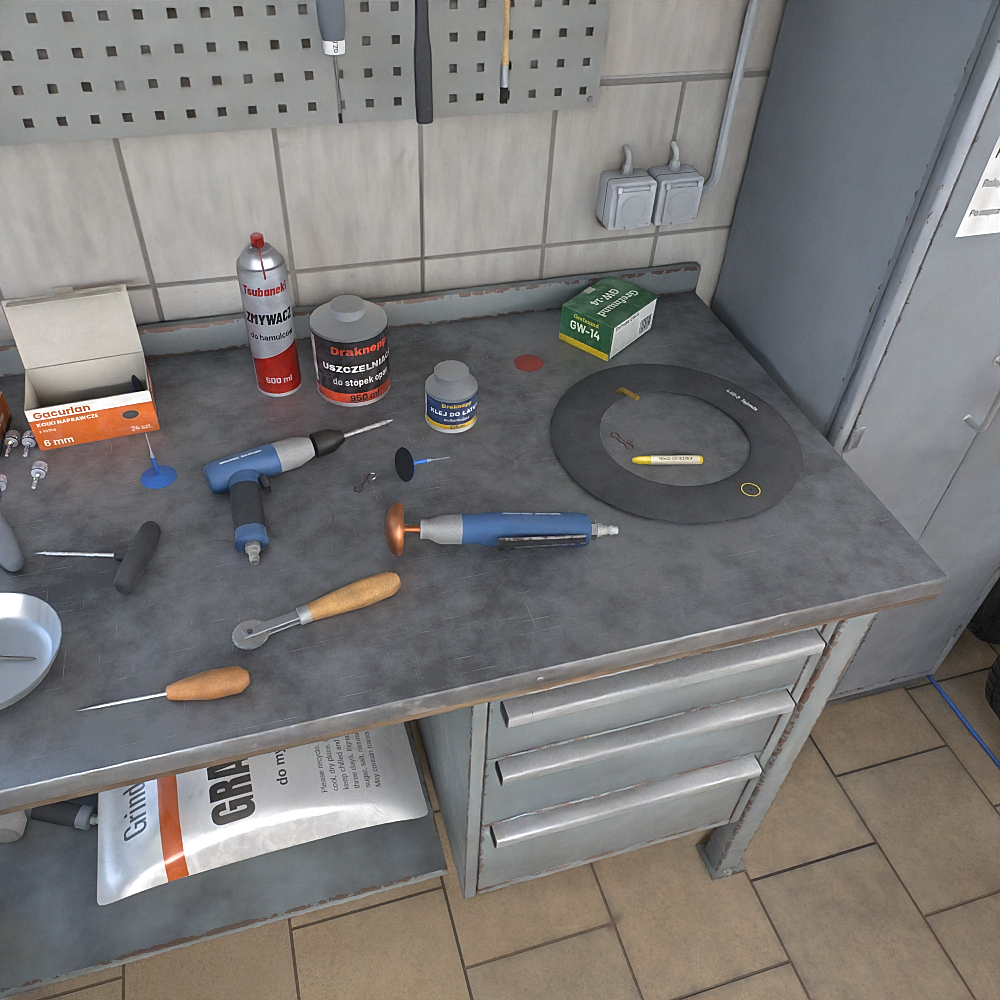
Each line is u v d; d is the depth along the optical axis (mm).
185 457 1133
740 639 991
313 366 1294
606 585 1002
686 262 1495
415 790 1468
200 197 1184
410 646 927
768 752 1345
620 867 1652
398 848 1431
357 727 884
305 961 1507
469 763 1100
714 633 964
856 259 1171
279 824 1371
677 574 1020
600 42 1177
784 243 1319
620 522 1079
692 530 1074
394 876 1398
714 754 1292
